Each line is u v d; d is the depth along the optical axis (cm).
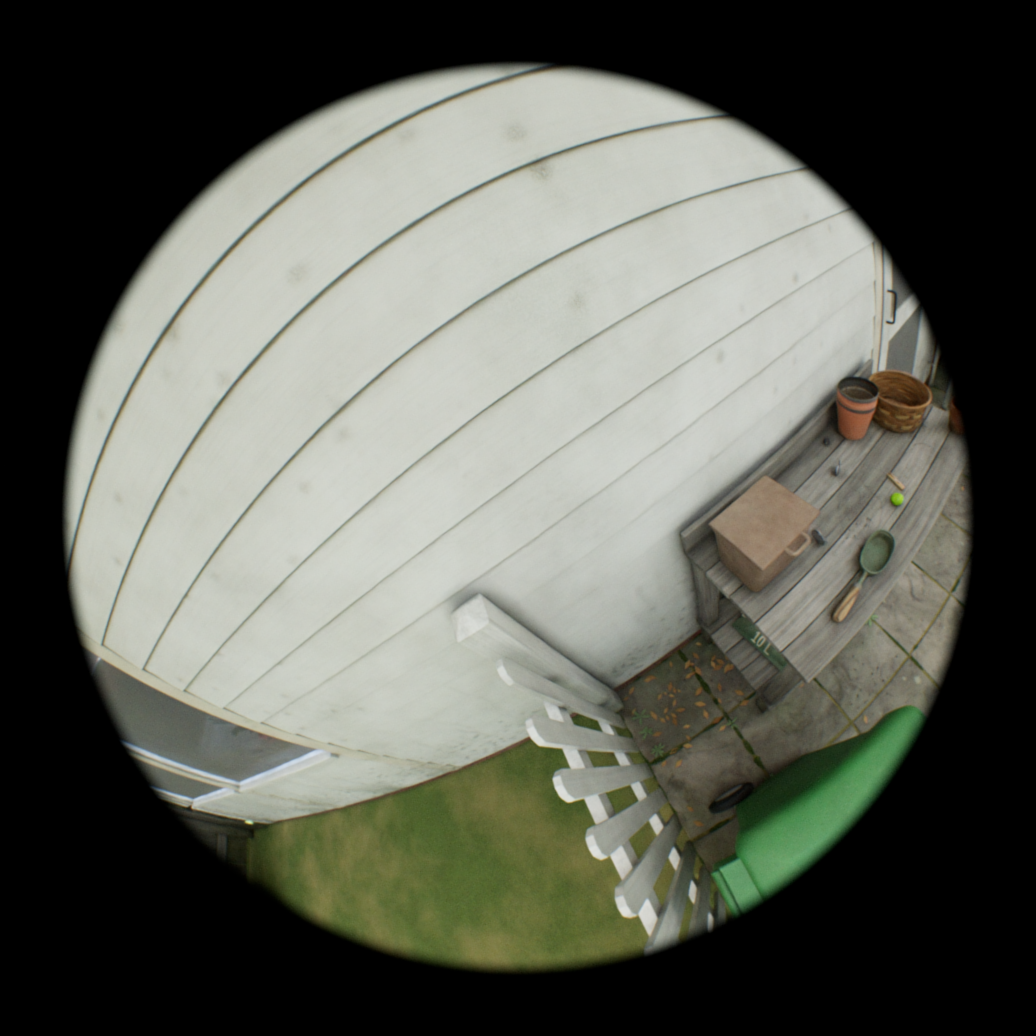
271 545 49.8
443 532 60.5
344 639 68.6
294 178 22.0
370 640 71.0
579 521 71.1
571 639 99.9
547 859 101.1
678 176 33.8
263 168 19.4
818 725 83.5
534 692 69.1
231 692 66.6
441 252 35.0
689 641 140.3
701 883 56.5
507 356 46.4
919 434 56.1
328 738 94.6
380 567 60.4
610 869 87.5
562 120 26.0
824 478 72.8
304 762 104.5
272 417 39.1
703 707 117.2
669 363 55.1
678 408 62.1
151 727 69.5
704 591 95.8
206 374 31.5
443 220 32.5
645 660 136.0
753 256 45.8
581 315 45.7
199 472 38.2
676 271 44.6
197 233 20.5
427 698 95.0
